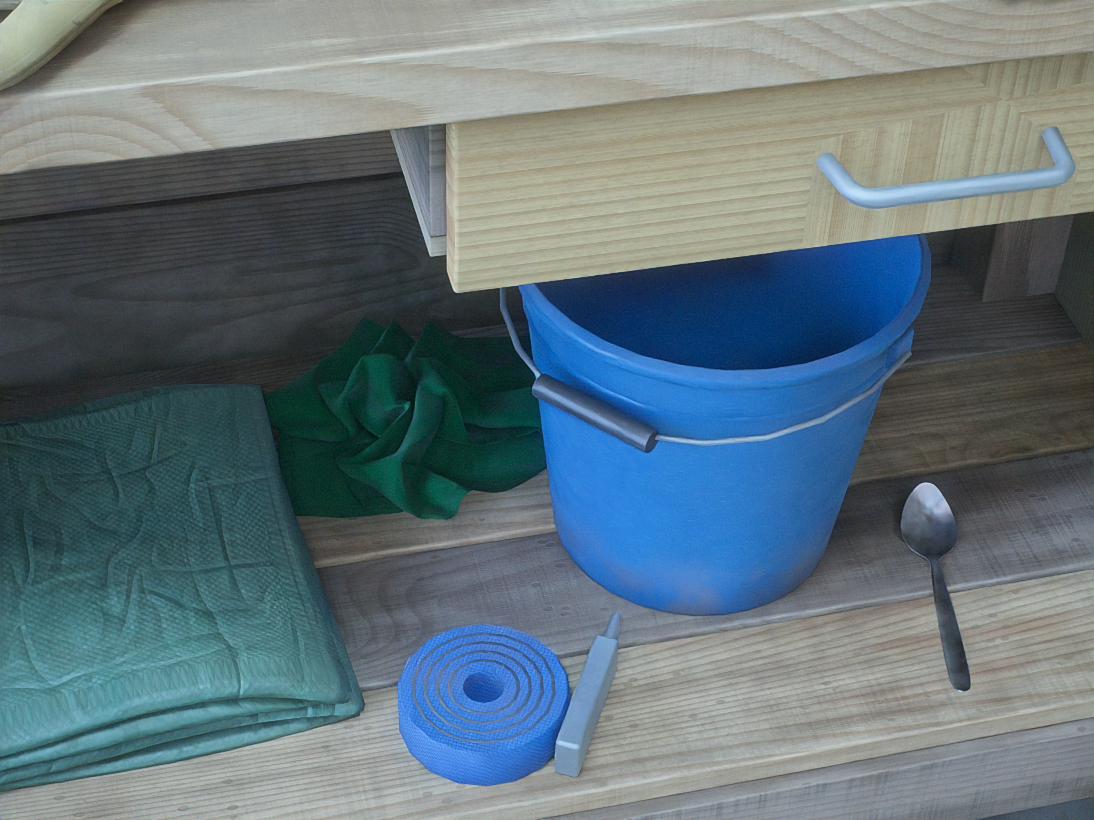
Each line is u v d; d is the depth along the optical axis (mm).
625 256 1010
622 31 905
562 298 1485
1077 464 1596
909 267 1387
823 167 993
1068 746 1430
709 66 928
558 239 993
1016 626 1468
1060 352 1697
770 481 1358
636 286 1534
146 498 1451
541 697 1361
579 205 982
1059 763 1442
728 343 1571
